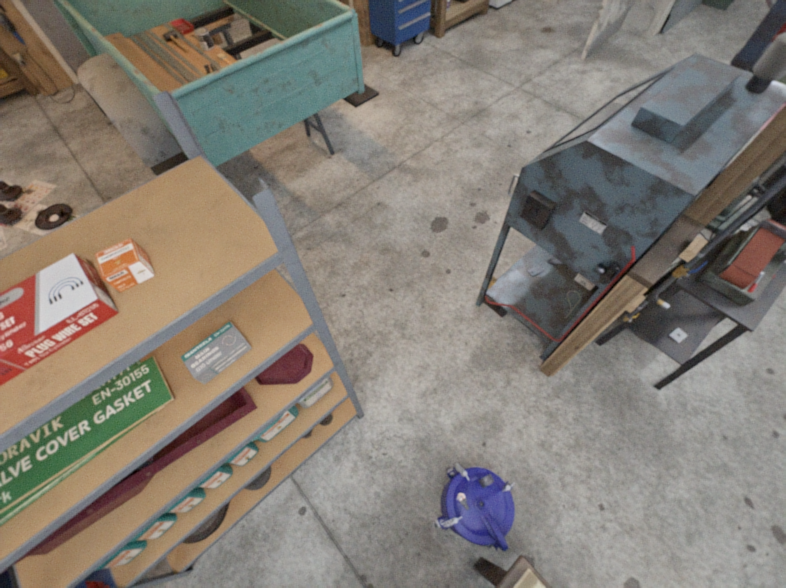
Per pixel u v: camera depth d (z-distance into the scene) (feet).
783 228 5.301
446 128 11.880
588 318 5.624
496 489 5.466
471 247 9.390
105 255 2.480
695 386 7.371
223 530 6.125
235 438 4.345
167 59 9.674
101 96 8.016
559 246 5.500
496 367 7.751
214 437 4.362
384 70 13.792
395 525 6.388
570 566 5.993
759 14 14.682
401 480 6.741
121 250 2.496
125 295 2.524
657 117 4.063
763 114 4.309
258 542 6.349
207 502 5.181
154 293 2.522
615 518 6.300
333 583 6.015
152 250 2.719
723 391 7.298
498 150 11.229
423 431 7.161
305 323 3.682
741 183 4.265
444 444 7.023
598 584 5.861
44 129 12.820
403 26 13.217
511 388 7.512
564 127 11.647
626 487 6.528
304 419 5.707
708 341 7.839
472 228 9.707
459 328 8.248
